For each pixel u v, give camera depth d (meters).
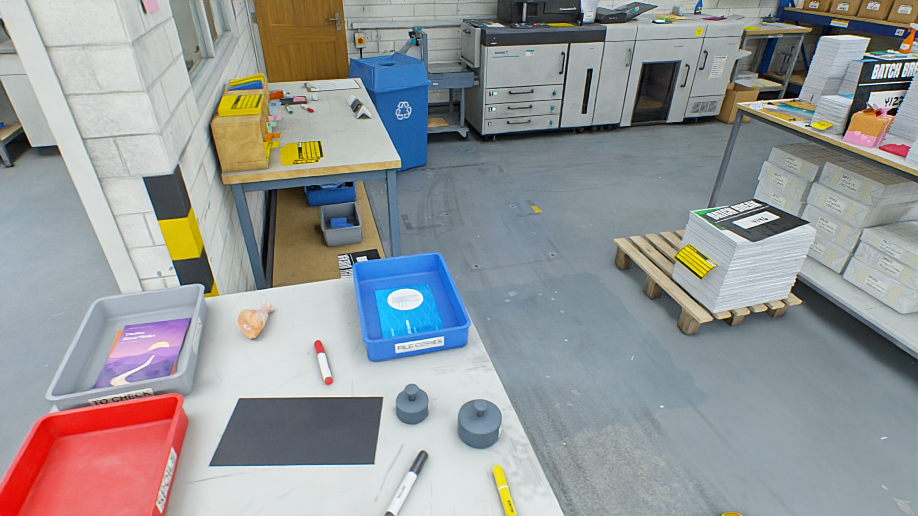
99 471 0.892
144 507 0.836
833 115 2.426
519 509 0.844
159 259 1.511
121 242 1.443
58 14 1.147
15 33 1.135
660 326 2.569
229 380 1.083
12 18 1.120
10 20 1.121
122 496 0.852
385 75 3.762
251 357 1.143
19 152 4.536
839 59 2.741
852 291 2.499
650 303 2.731
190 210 1.504
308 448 0.939
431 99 5.602
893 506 1.758
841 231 2.585
